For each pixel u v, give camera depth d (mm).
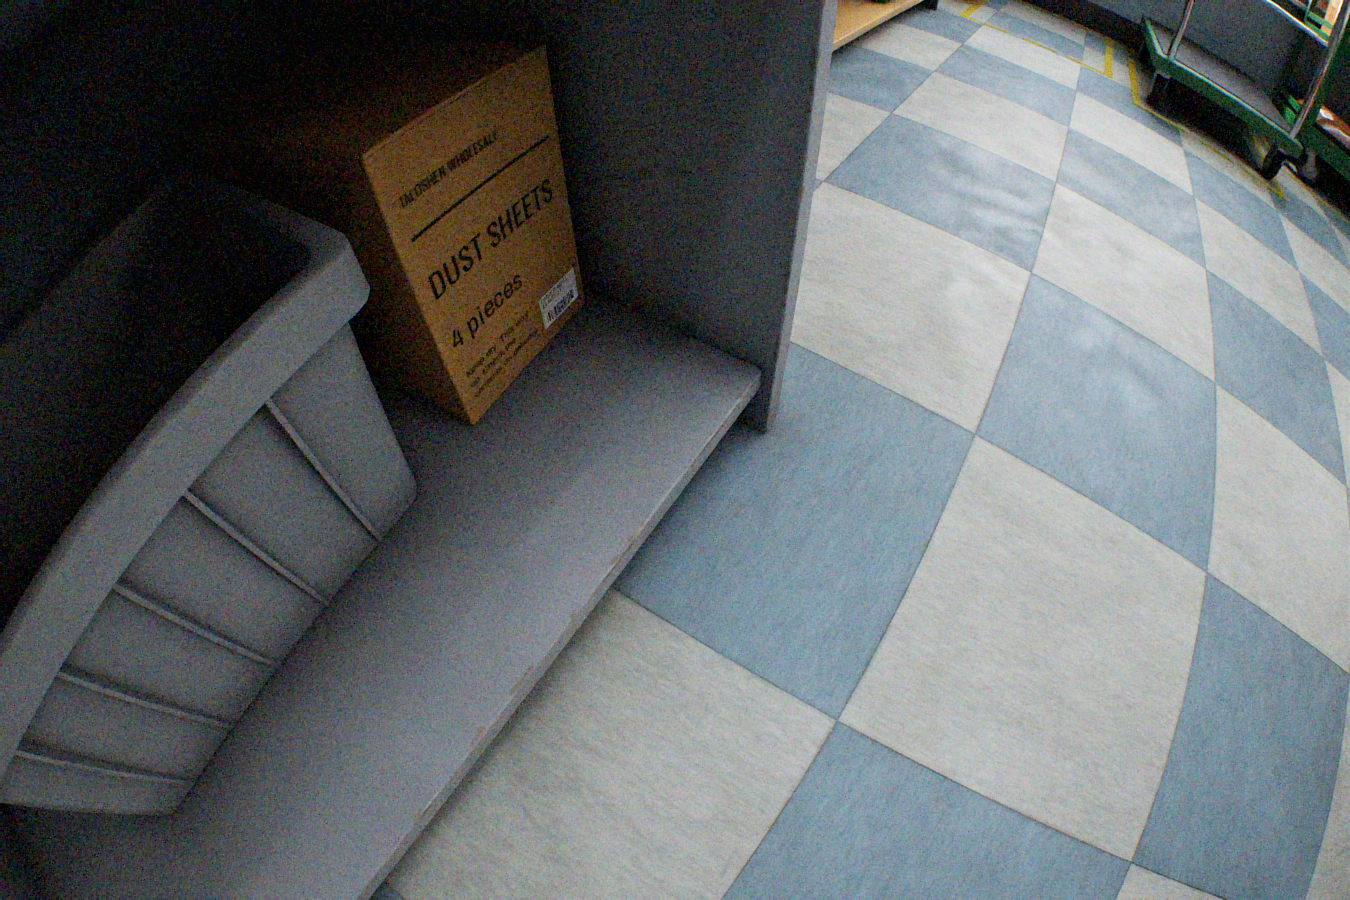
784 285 408
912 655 444
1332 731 342
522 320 459
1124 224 766
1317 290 739
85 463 350
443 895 348
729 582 482
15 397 270
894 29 1184
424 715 347
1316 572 443
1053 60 1191
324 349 280
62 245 351
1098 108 1033
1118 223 765
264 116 316
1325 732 344
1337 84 897
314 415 295
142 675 237
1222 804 337
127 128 357
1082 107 1020
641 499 428
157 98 369
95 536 179
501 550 409
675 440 453
